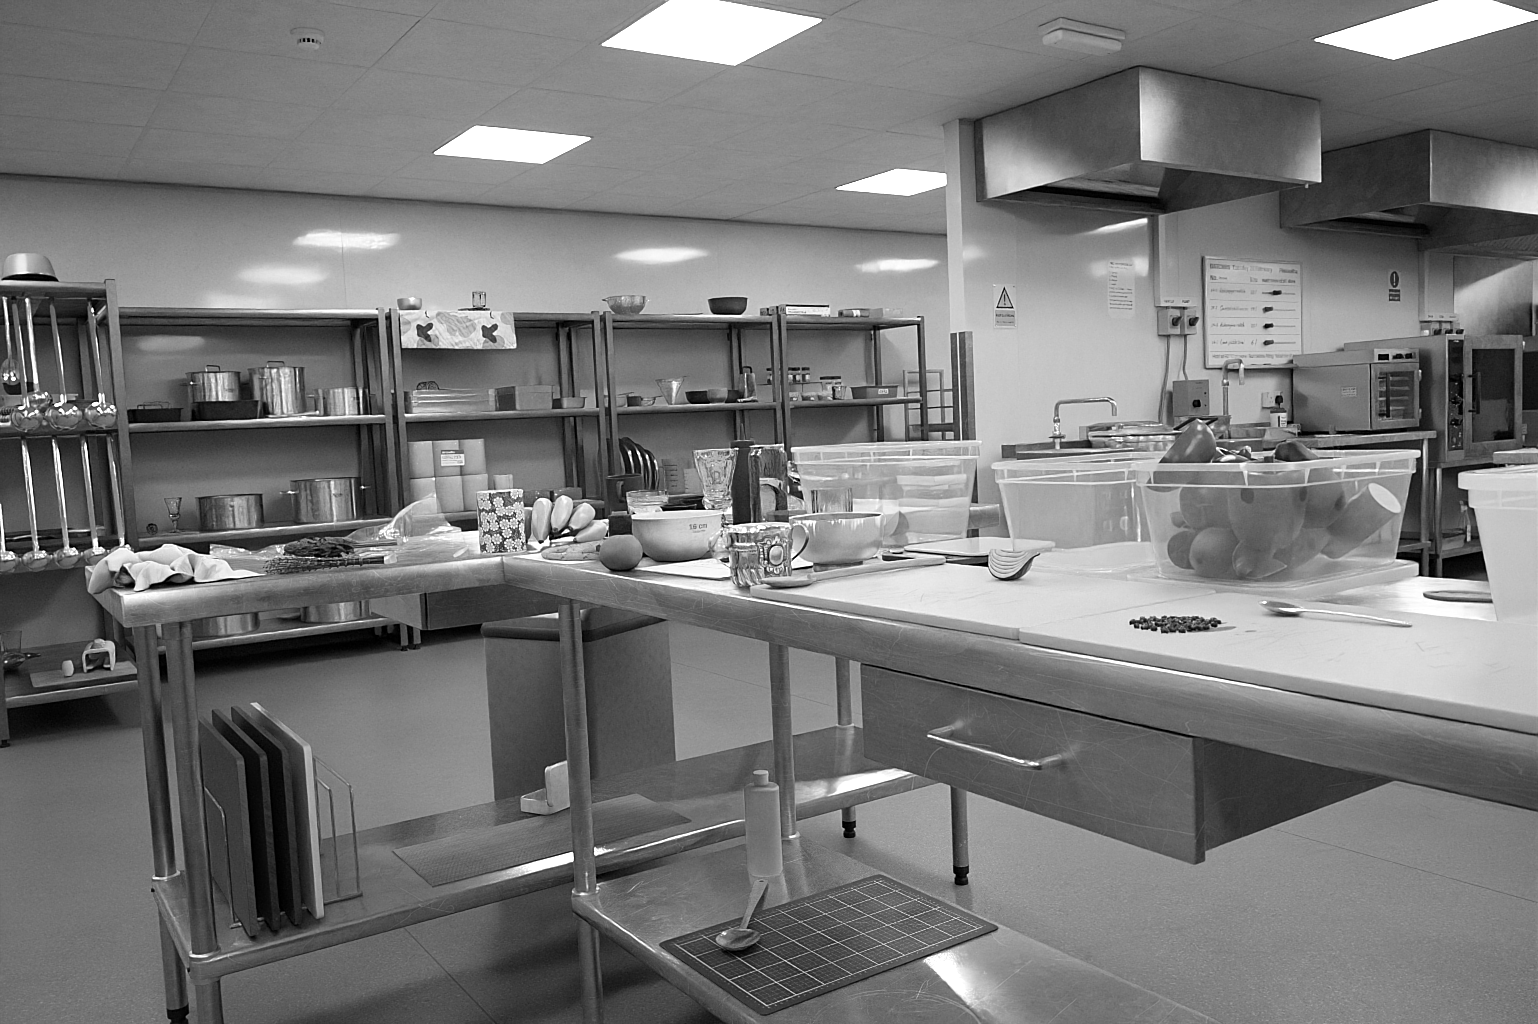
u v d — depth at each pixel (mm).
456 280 7040
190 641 1908
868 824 3321
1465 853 2914
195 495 6311
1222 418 5888
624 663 3080
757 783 2170
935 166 6616
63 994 2500
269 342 6484
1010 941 1854
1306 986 2289
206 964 1927
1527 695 773
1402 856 2913
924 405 8352
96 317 5960
